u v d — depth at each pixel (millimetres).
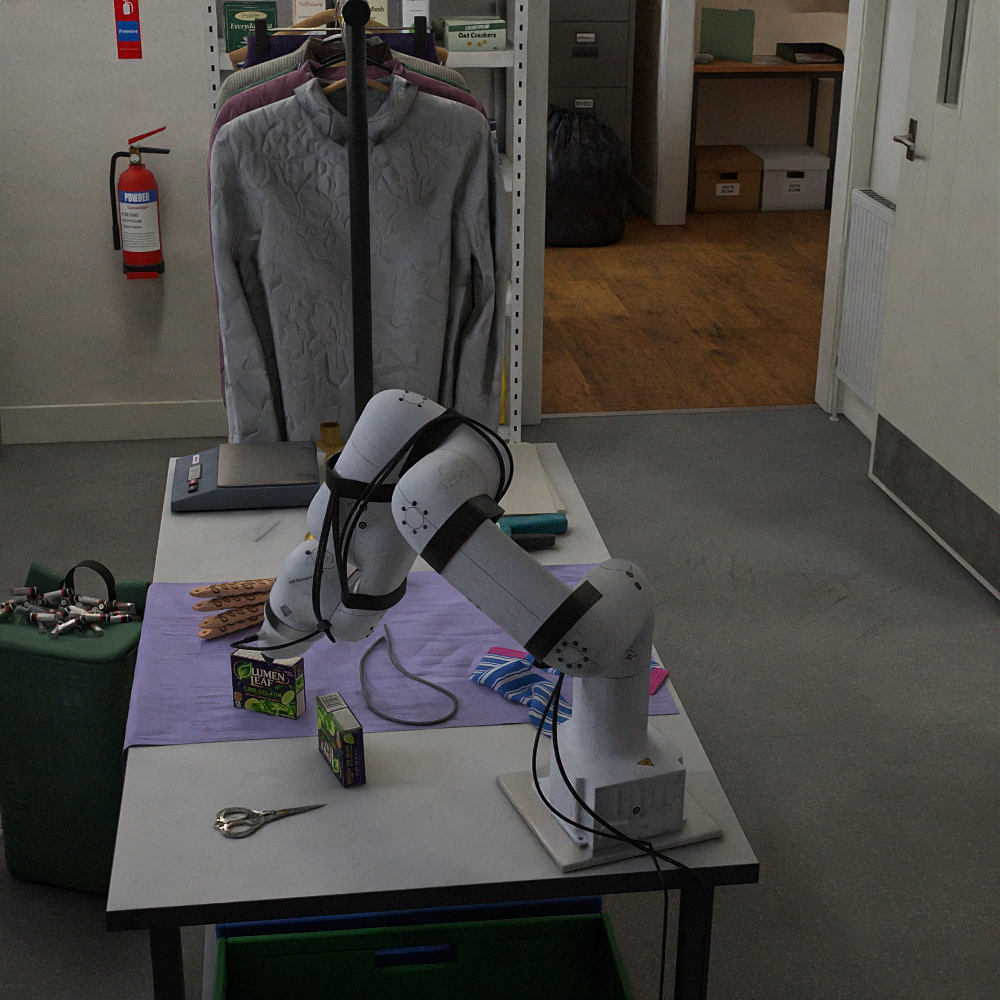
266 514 2508
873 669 3744
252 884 1630
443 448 1628
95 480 4777
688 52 7646
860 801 3233
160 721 1922
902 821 3169
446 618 2182
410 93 2634
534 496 2566
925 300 4381
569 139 7332
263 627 1837
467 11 4754
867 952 2797
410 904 1632
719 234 7774
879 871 3015
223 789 1790
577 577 2305
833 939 2829
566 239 7459
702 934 1661
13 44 4619
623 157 7393
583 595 1558
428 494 1557
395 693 1991
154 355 5018
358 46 2523
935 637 3896
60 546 4338
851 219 5009
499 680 1982
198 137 4787
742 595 4100
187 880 1635
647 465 4934
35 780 2841
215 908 1602
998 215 3950
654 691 1997
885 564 4282
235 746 1874
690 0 7556
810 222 8033
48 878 2930
